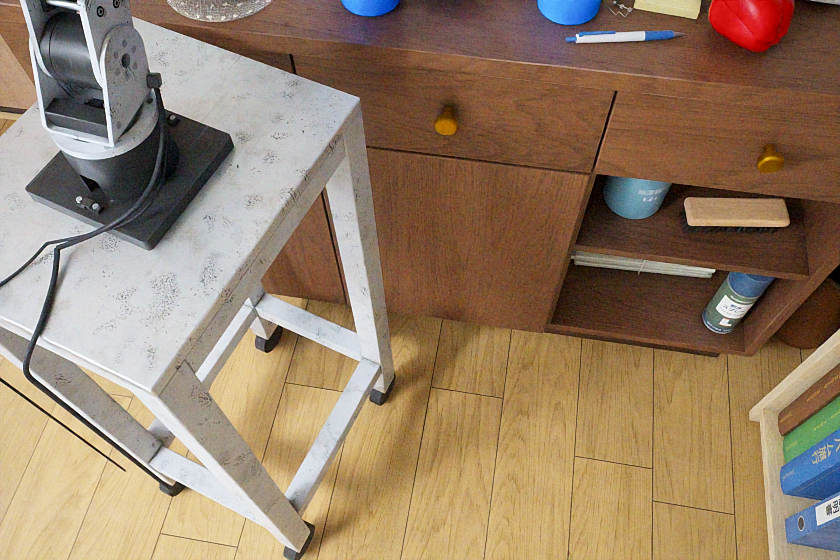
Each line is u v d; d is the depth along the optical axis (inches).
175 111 29.67
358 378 50.01
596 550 51.91
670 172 37.85
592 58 32.82
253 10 34.77
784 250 46.09
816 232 45.07
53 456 55.96
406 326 61.18
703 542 52.10
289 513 43.44
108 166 24.99
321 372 59.16
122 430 42.82
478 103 35.89
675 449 55.54
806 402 49.52
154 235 26.02
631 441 55.90
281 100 29.90
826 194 37.31
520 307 53.10
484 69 33.50
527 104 35.38
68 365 35.97
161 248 26.28
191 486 46.47
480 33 33.75
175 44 31.66
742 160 36.21
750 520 52.84
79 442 56.49
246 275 26.73
